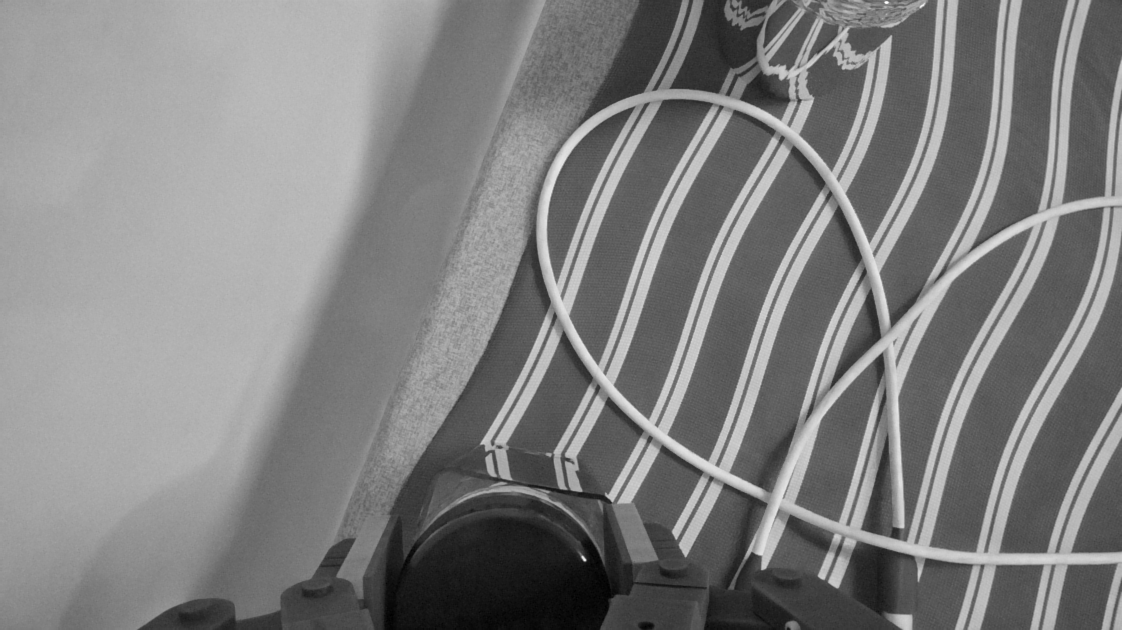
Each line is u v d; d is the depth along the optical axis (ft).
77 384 0.736
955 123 1.200
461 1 1.577
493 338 1.132
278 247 1.099
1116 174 1.199
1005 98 1.208
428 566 0.516
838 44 1.005
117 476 0.878
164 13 0.664
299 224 1.146
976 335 1.160
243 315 1.064
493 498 0.562
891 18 0.940
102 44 0.604
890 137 1.194
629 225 1.161
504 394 1.123
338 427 1.869
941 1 1.225
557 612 0.513
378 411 2.306
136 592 1.046
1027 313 1.167
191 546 1.187
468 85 1.917
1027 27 1.224
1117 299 1.174
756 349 1.141
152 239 0.773
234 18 0.774
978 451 1.138
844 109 1.197
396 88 1.365
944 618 1.107
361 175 1.349
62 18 0.554
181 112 0.743
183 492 1.081
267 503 1.507
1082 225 1.187
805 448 1.129
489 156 1.179
